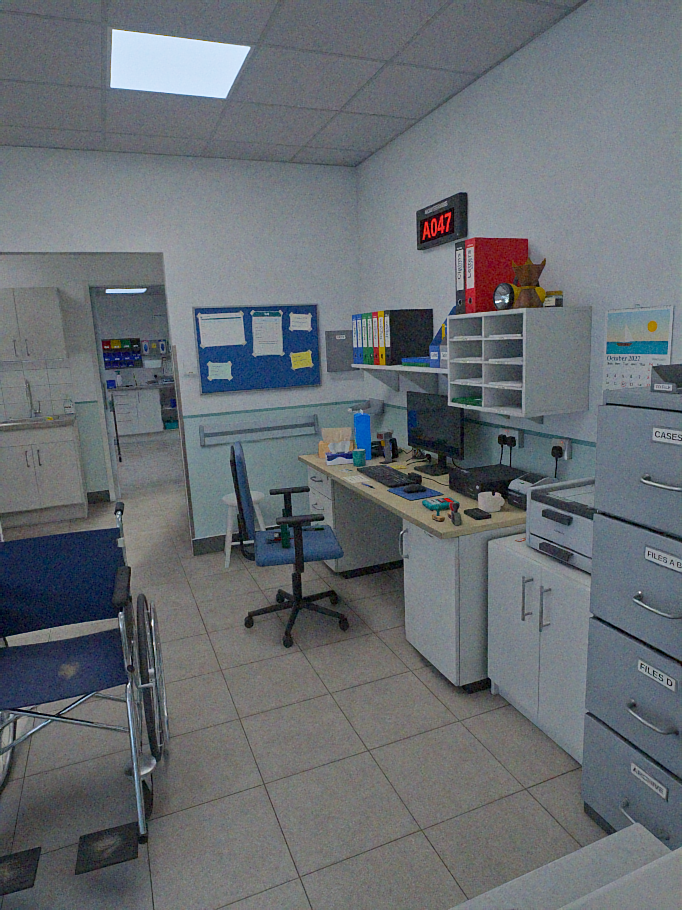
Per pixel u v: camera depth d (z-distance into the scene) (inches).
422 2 84.40
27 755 86.58
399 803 74.46
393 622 122.13
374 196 156.45
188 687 102.25
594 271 90.77
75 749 87.44
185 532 187.87
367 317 142.43
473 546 91.06
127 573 78.29
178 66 100.25
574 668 76.02
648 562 57.49
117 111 118.03
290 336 165.65
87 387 220.79
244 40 92.78
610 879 24.68
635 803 62.58
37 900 63.20
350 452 140.98
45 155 136.91
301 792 77.10
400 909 60.46
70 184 139.83
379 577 145.39
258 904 61.75
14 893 64.14
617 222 85.69
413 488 110.15
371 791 76.69
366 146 147.83
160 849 69.17
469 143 115.87
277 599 133.11
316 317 167.55
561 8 87.41
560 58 91.77
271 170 156.66
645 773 60.73
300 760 83.06
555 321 89.69
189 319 155.30
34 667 74.00
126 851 63.04
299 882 64.10
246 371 162.67
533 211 101.59
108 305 365.60
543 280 101.37
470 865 65.14
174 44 92.79
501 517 94.21
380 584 141.24
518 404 101.88
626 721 62.49
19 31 86.42
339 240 166.89
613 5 81.68
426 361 121.84
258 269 159.81
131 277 220.05
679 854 3.81
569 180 93.20
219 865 66.68
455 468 127.89
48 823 73.72
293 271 163.48
